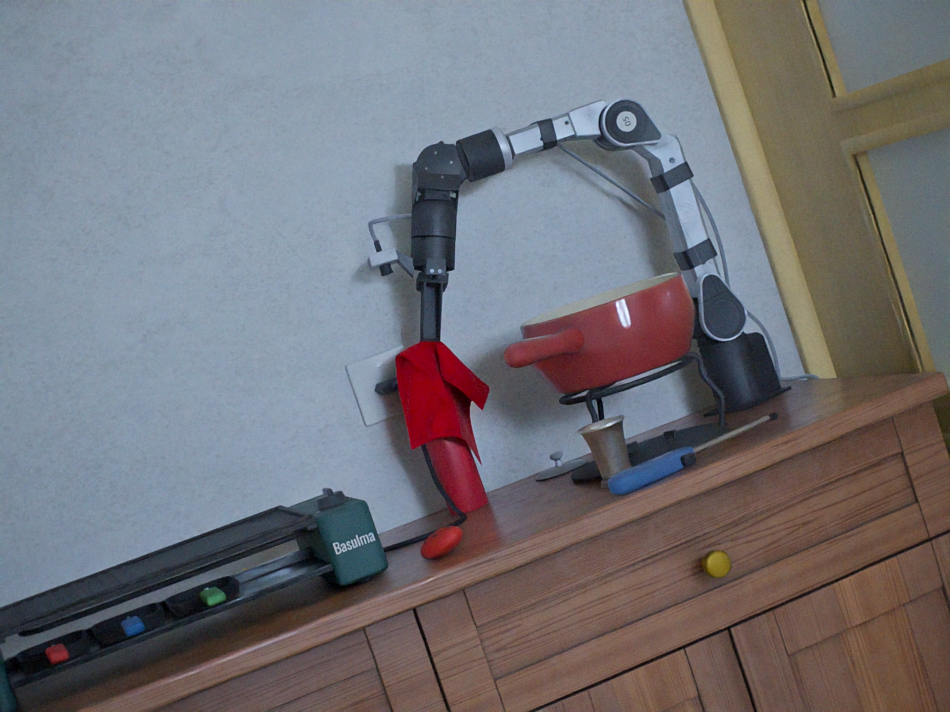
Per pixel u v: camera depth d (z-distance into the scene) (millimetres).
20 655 2152
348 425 2550
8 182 2432
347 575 2164
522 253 2631
